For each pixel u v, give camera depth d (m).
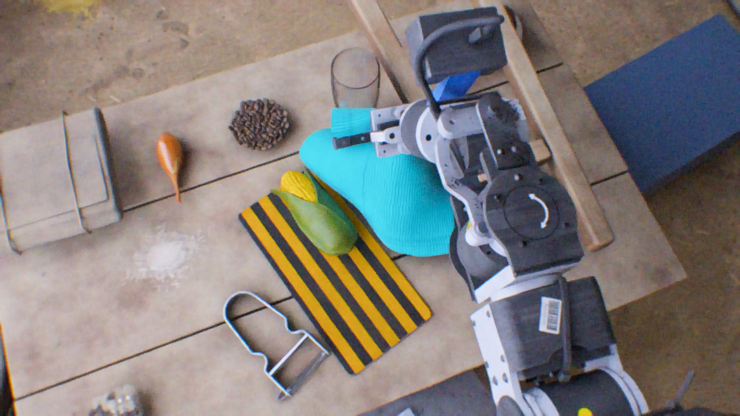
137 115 0.856
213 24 1.629
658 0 1.703
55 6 1.634
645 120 1.240
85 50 1.589
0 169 0.744
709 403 1.317
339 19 1.646
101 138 0.767
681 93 1.266
